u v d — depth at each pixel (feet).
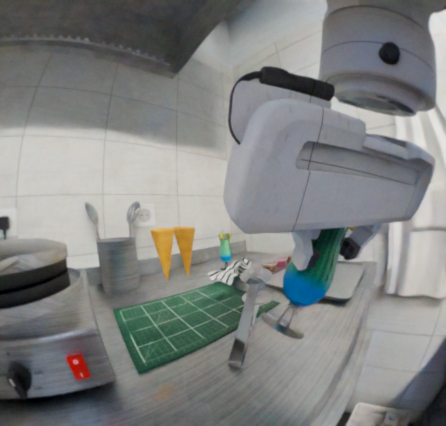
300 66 2.323
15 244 0.486
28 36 0.685
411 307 1.487
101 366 0.442
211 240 2.889
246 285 1.644
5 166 1.019
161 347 0.771
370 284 1.267
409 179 0.387
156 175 2.290
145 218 2.158
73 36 1.167
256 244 3.232
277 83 0.256
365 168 0.332
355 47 0.204
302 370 0.582
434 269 1.282
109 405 0.375
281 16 2.328
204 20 1.795
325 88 0.267
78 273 0.909
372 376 1.679
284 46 2.444
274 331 0.899
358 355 0.726
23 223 1.198
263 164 0.274
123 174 1.989
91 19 1.244
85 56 1.461
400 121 1.480
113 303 1.251
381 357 1.655
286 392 0.483
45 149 1.342
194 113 2.715
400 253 1.612
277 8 2.333
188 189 2.630
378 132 1.734
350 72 0.245
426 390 0.951
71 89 1.444
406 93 0.212
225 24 3.318
